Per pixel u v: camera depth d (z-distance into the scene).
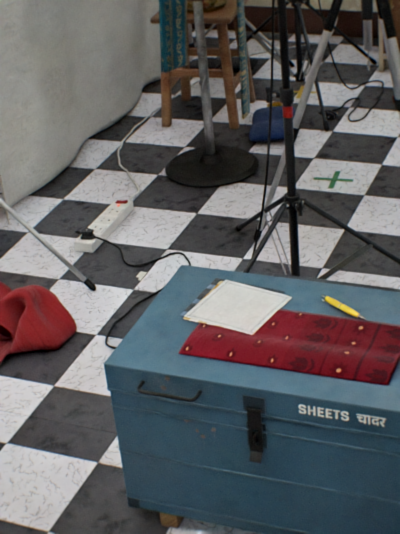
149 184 3.891
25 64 3.649
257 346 2.177
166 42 3.784
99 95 4.231
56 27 3.797
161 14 3.726
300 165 3.927
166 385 2.160
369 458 2.068
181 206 3.721
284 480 2.177
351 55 4.896
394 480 2.072
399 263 2.982
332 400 2.028
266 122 4.179
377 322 2.237
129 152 4.149
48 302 3.074
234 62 4.779
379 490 2.099
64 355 3.001
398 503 2.096
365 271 3.256
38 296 3.055
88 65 4.131
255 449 2.151
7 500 2.499
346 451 2.080
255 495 2.228
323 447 2.096
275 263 3.340
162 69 3.810
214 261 3.381
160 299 2.387
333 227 3.508
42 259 3.481
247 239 3.484
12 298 3.019
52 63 3.807
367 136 4.104
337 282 2.849
